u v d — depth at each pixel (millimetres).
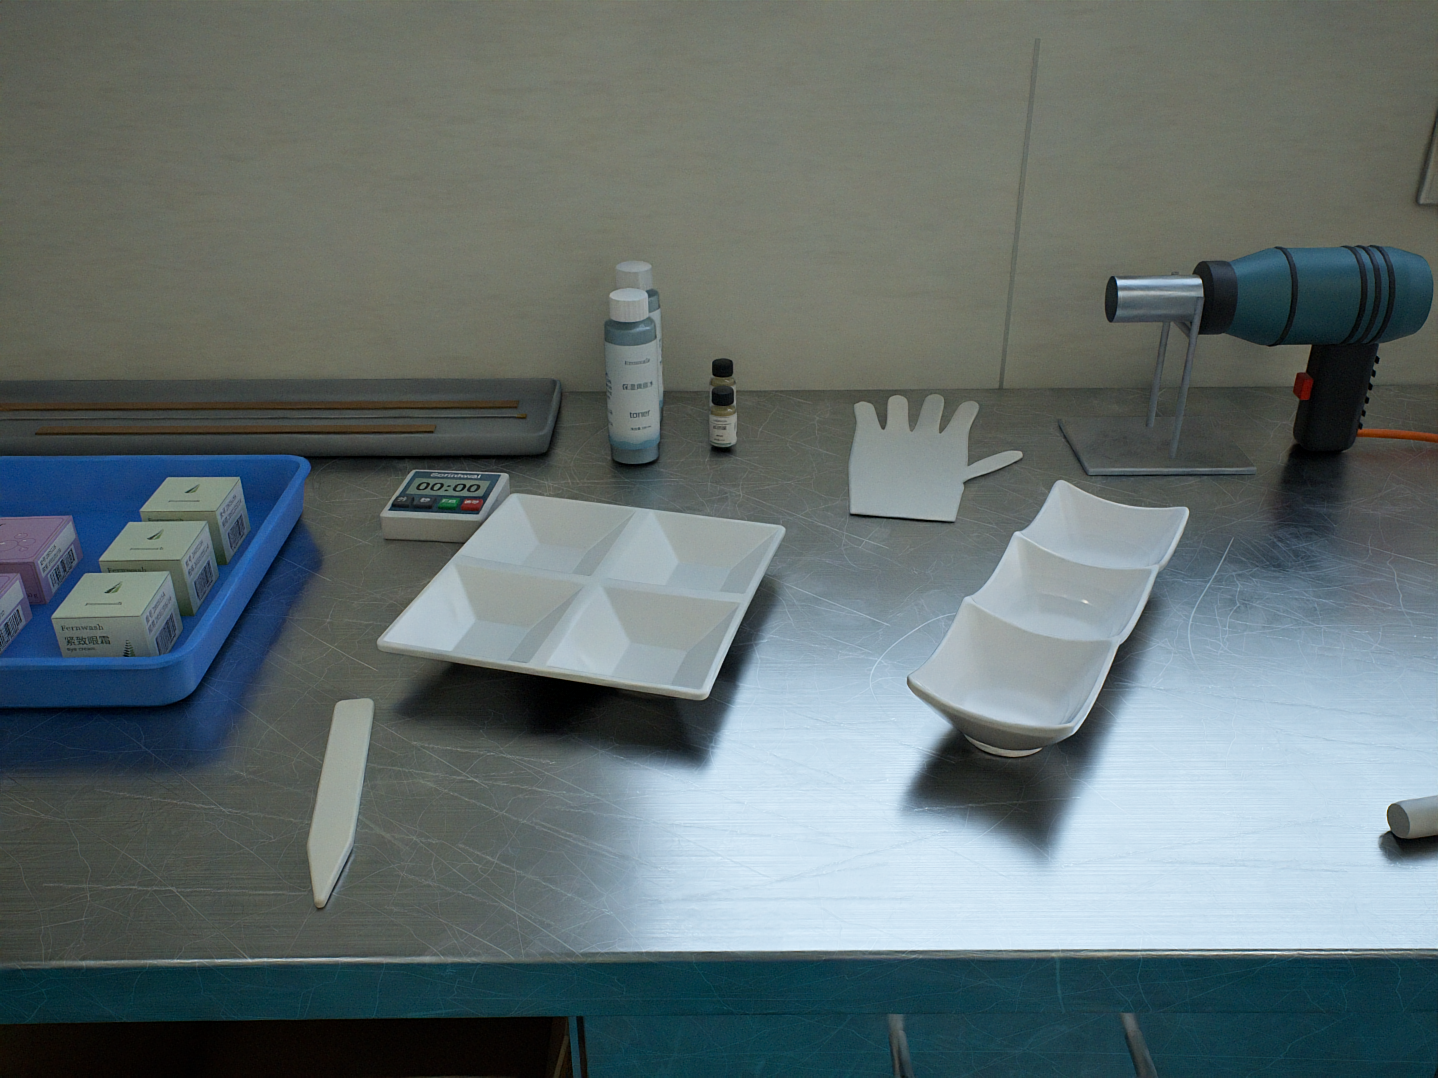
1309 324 958
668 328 1139
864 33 1022
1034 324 1139
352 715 727
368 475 1007
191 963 580
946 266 1114
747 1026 659
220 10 1012
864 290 1123
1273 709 738
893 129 1058
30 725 730
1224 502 960
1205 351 1152
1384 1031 662
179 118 1051
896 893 612
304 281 1117
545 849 640
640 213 1090
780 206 1088
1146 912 602
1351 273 949
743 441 1059
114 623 747
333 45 1025
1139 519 865
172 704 747
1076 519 880
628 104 1047
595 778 687
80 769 696
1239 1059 672
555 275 1116
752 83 1040
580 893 613
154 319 1133
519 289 1121
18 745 715
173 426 1075
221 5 1011
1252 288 954
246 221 1092
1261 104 1051
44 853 640
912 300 1128
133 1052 1092
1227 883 618
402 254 1106
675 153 1066
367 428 1070
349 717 725
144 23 1017
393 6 1011
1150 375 1163
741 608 776
